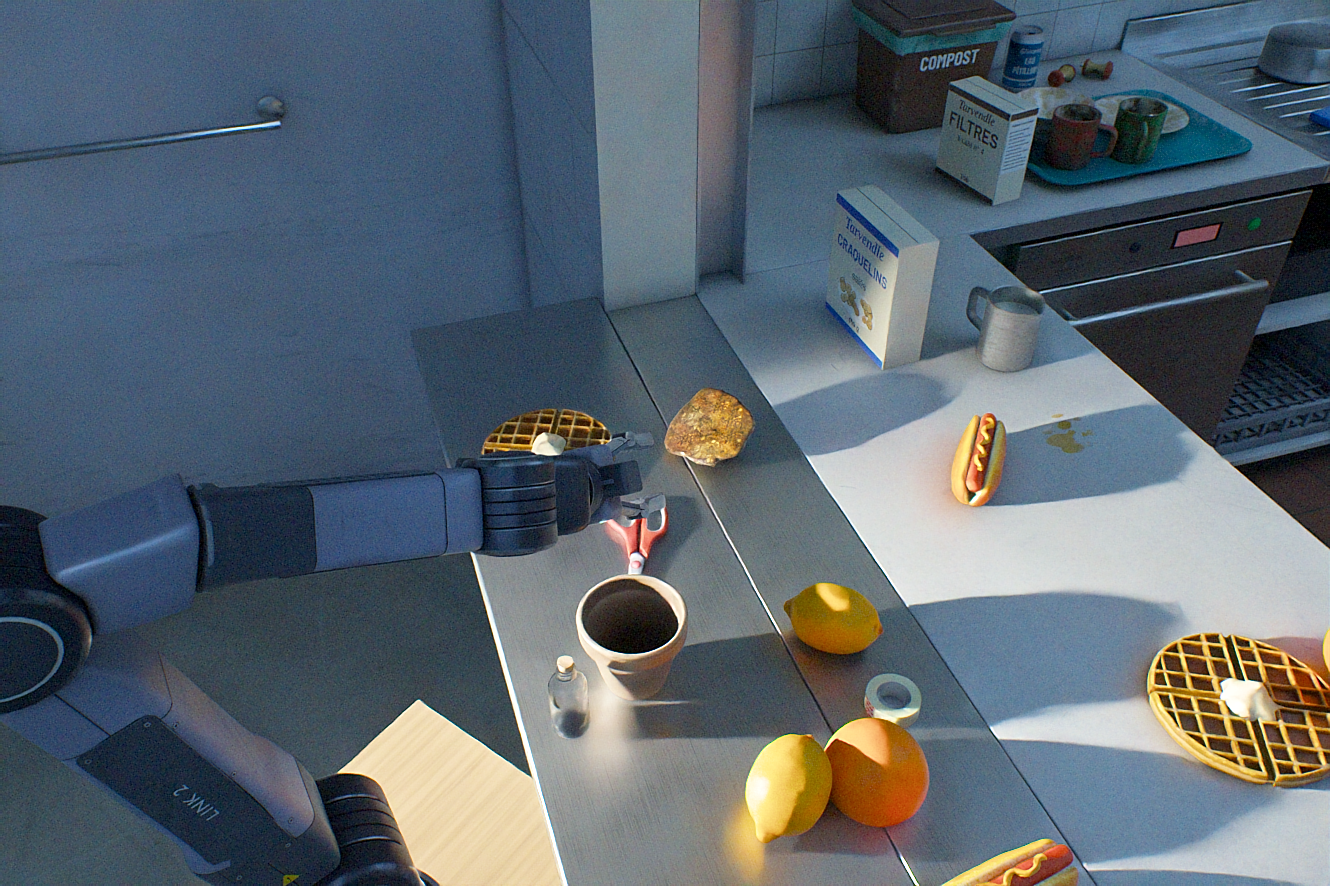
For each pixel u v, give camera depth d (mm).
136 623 588
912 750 1051
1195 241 2105
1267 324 2420
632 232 1687
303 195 2181
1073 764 1103
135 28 1922
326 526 622
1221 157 2066
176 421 2401
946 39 2110
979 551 1329
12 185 2017
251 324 2314
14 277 2117
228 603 2545
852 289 1645
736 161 1718
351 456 2591
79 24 1894
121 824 2122
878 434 1503
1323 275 2460
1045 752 1114
